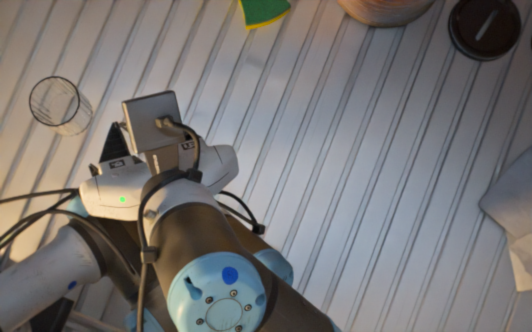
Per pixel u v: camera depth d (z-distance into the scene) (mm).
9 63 1098
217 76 1098
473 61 1103
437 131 1091
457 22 1095
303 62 1101
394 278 1068
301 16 1109
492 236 1074
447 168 1085
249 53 1102
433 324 1059
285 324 536
